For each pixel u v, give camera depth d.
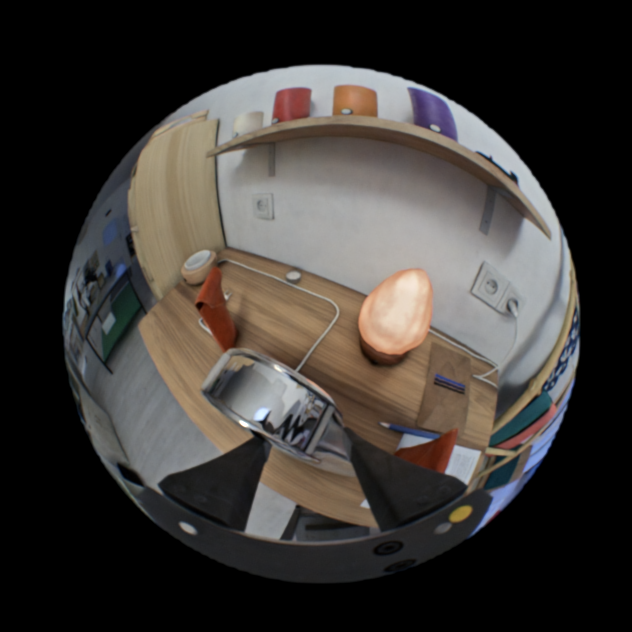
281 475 0.229
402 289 0.260
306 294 0.489
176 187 0.320
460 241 0.280
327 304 0.469
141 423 0.797
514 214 0.130
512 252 0.194
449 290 0.369
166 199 0.315
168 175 0.249
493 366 0.354
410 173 0.243
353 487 0.217
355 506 0.189
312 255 0.527
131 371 1.085
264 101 0.146
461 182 0.187
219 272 0.287
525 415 0.175
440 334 0.423
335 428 0.129
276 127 0.158
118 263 1.186
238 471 0.058
